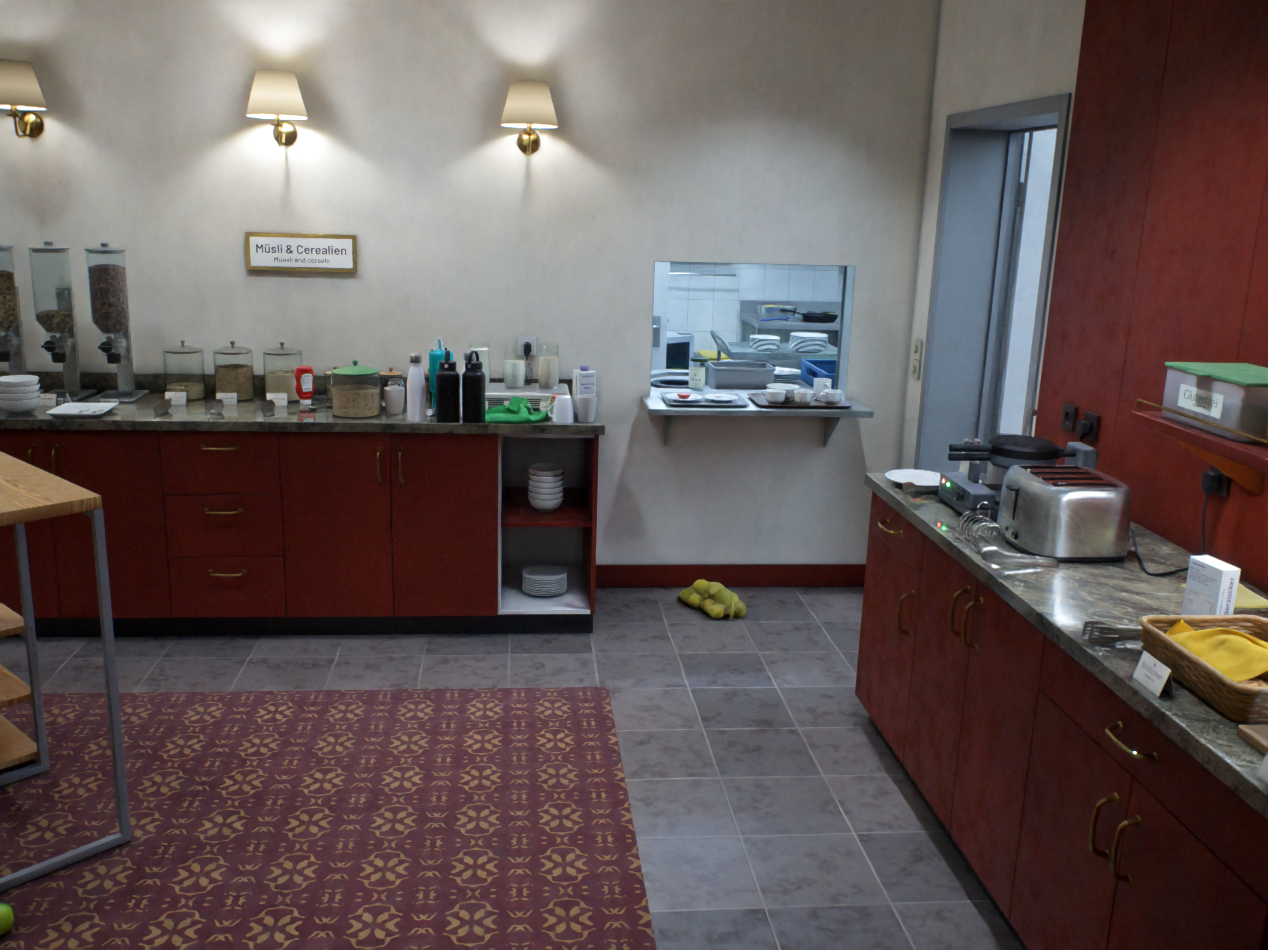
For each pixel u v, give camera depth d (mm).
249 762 3548
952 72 4618
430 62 4618
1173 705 2038
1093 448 3249
